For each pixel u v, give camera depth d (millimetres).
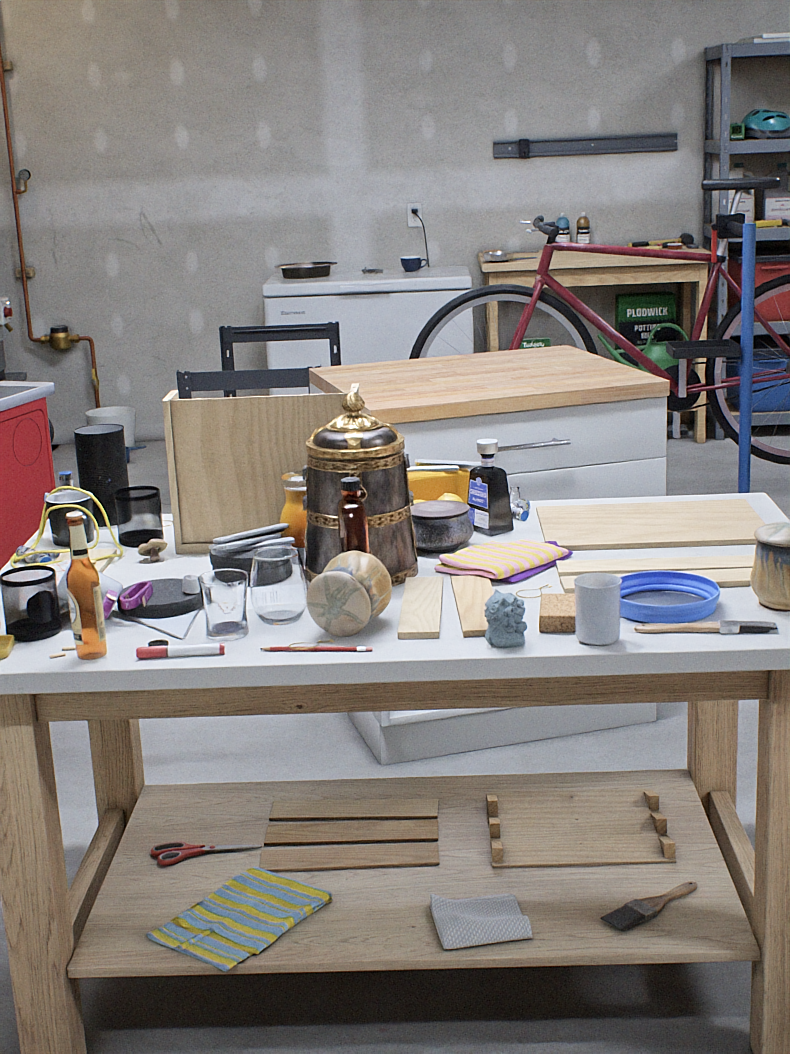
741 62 7069
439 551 2704
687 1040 2566
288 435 2721
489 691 2306
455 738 3744
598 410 3569
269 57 7116
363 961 2443
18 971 2441
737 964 2784
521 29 7053
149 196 7311
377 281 6792
